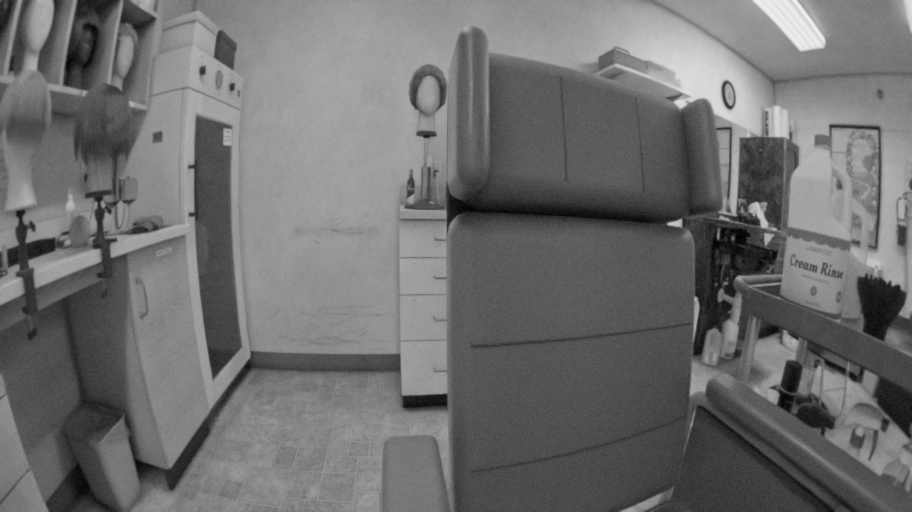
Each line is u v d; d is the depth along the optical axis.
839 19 1.105
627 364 0.499
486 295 0.447
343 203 1.898
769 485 0.376
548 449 0.466
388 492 0.315
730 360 2.260
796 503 0.311
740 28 1.991
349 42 1.744
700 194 0.499
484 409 0.444
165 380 0.908
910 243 1.081
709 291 2.312
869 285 0.308
